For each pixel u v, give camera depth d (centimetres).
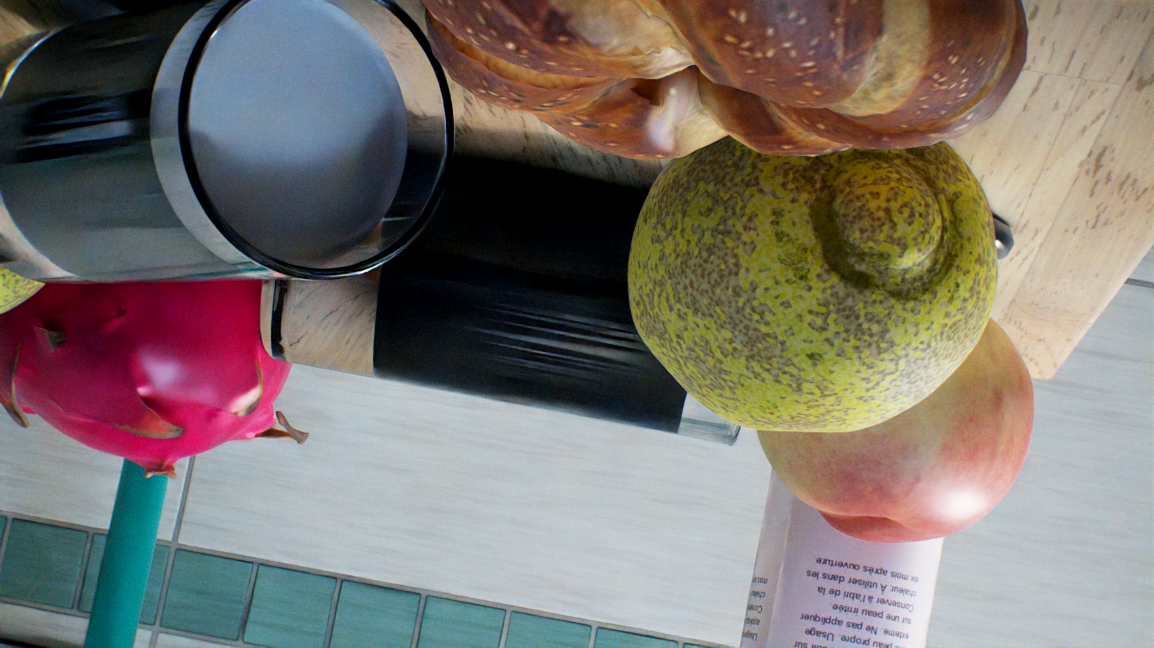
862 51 38.7
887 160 50.7
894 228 49.4
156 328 80.1
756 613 81.8
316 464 149.0
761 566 82.3
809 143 45.4
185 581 148.6
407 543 147.8
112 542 138.9
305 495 148.8
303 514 148.6
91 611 139.0
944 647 144.1
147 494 139.1
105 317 79.8
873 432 71.3
